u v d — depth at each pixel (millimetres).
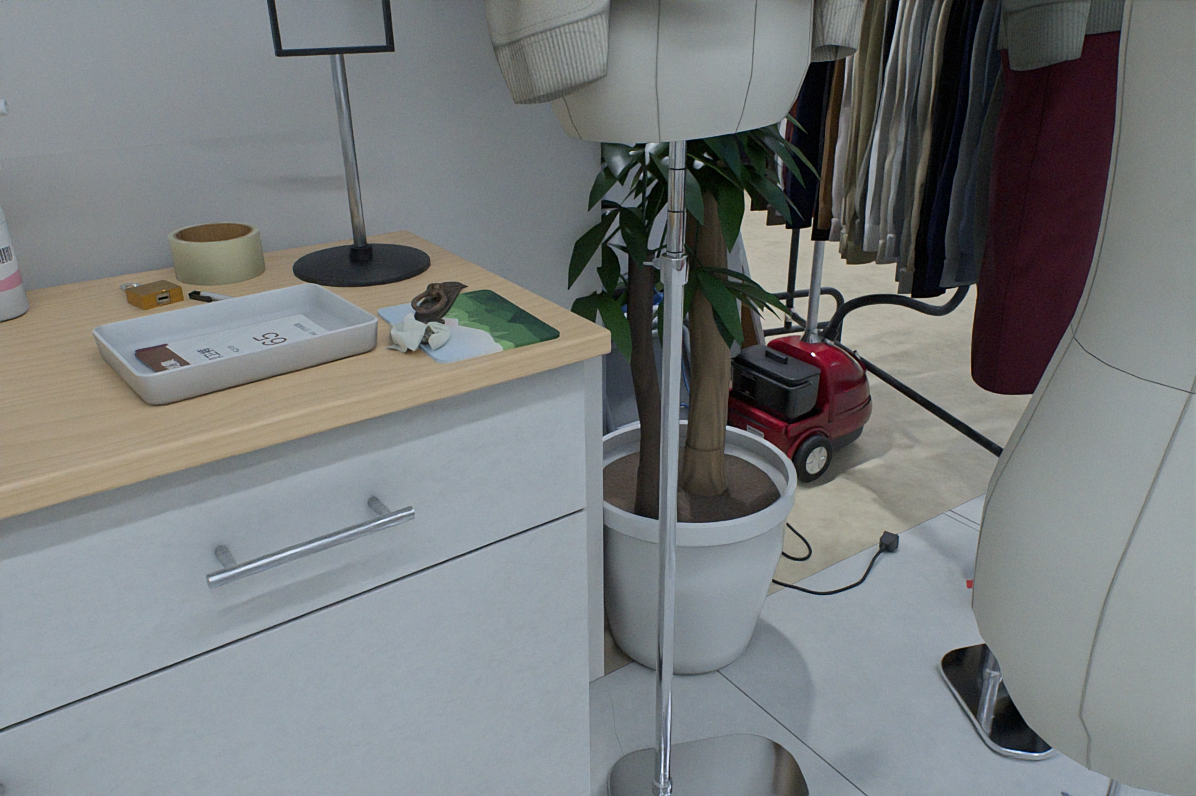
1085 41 1200
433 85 1233
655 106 996
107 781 810
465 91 1260
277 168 1158
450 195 1296
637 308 1523
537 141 1345
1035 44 1163
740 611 1731
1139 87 529
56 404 777
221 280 1045
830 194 2229
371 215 1242
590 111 1006
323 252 1133
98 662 771
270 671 863
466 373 838
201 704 835
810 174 2372
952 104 1805
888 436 2672
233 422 745
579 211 1424
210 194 1125
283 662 868
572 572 1039
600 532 1676
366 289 1033
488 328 914
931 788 1569
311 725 909
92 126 1037
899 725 1693
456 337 893
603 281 1460
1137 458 557
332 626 884
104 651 771
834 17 1130
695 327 1682
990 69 1699
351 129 1043
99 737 793
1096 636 576
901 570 2103
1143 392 556
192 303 993
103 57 1023
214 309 906
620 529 1646
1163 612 552
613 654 1859
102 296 1014
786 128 2367
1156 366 551
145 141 1070
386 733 964
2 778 759
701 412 1734
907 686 1780
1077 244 1312
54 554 724
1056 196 1280
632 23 956
